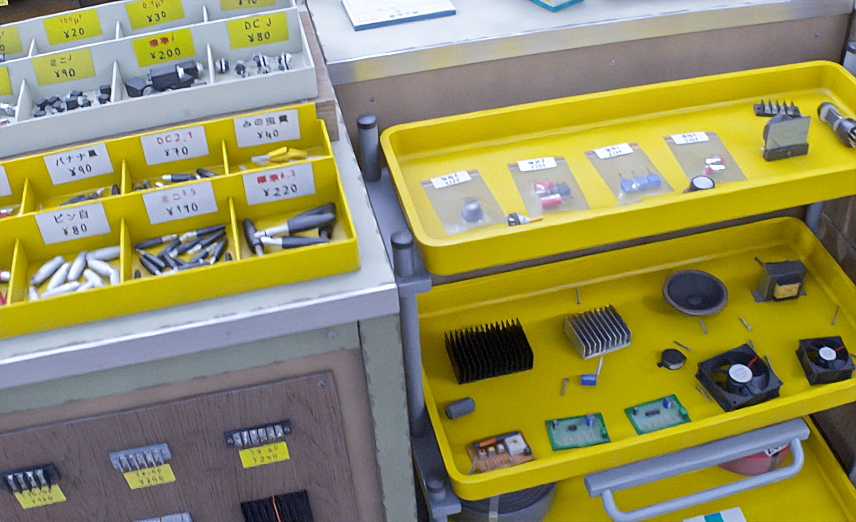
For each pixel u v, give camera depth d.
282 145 0.935
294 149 0.926
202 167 0.930
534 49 1.131
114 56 0.949
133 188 0.914
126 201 0.821
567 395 1.188
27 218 0.807
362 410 0.909
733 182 1.063
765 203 1.020
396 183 1.026
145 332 0.765
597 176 1.083
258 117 0.907
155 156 0.907
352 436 0.931
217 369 0.815
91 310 0.768
